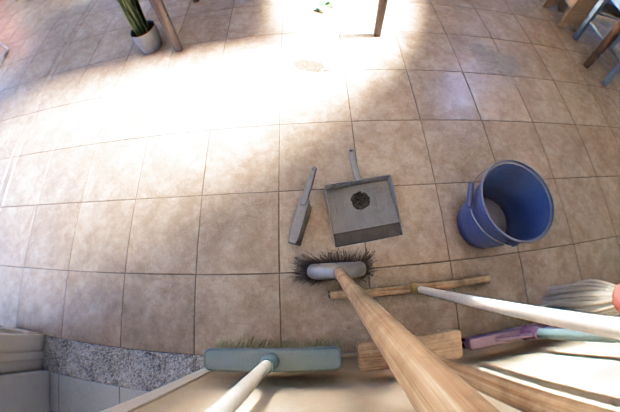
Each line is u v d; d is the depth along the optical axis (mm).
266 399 427
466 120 1194
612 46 1439
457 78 1285
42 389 742
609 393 220
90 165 1139
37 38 1581
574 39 1460
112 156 1150
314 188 1079
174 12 1531
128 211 1053
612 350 355
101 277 954
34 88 1363
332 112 1206
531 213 852
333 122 1186
